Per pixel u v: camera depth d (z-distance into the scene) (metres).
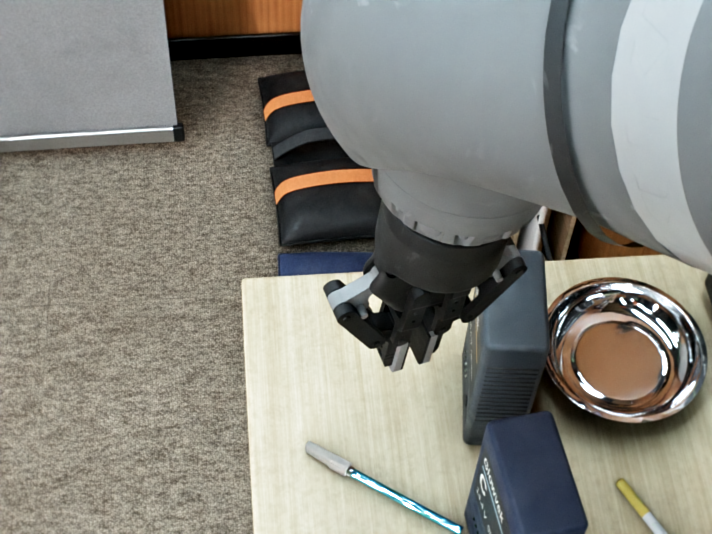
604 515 0.929
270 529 0.913
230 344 2.090
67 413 1.989
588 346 1.013
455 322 1.041
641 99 0.337
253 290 1.055
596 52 0.358
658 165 0.338
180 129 2.308
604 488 0.944
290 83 2.409
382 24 0.440
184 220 2.261
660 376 0.996
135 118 2.282
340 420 0.976
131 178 2.323
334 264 2.132
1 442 1.948
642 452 0.965
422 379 1.003
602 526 0.923
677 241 0.357
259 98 2.472
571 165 0.380
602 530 0.920
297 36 2.516
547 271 1.079
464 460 0.957
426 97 0.425
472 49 0.402
